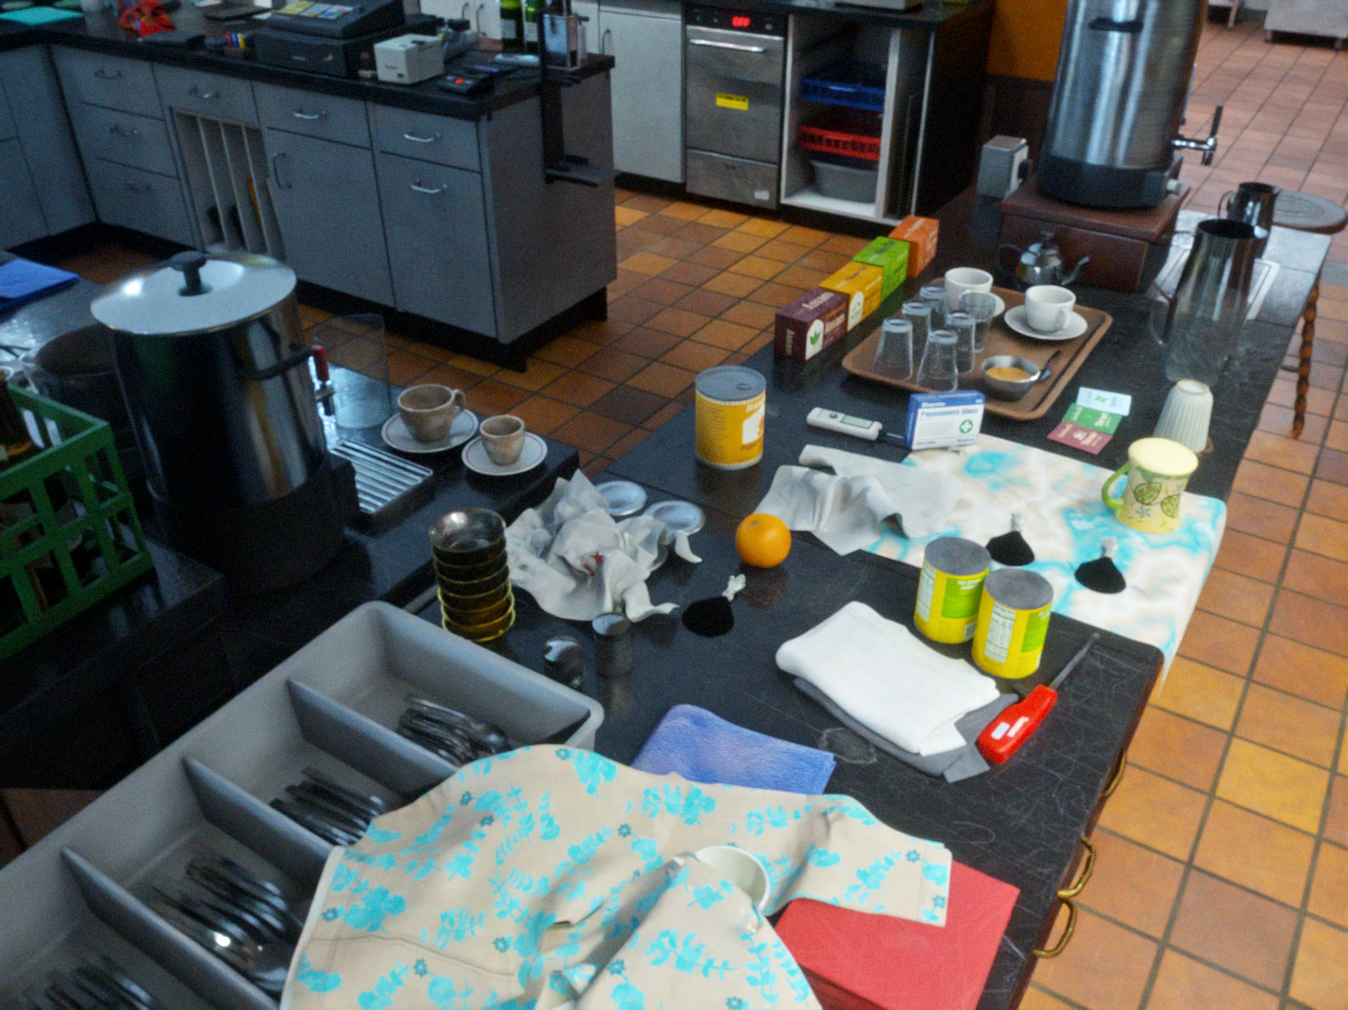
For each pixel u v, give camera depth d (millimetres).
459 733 1176
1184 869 2146
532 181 3580
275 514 1329
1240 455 1678
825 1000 938
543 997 901
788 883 1022
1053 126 2172
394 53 3398
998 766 1174
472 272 3645
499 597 1289
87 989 944
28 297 2132
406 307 3904
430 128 3448
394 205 3696
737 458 1644
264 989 939
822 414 1755
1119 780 1358
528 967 961
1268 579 2884
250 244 4292
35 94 4364
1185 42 2001
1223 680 2574
